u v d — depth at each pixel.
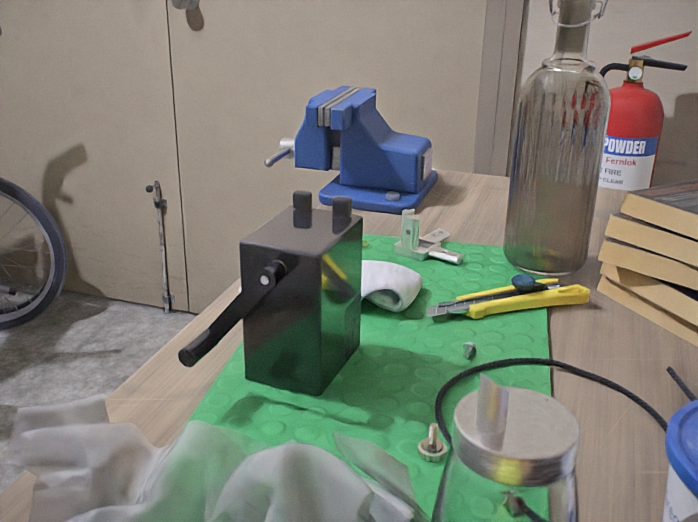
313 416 0.586
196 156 2.383
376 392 0.617
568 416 0.403
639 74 1.666
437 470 0.531
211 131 2.335
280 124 2.254
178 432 0.573
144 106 2.377
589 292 0.760
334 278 0.595
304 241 0.582
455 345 0.686
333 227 0.609
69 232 2.653
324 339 0.596
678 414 0.442
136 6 2.262
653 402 0.617
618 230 0.752
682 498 0.412
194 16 2.215
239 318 0.583
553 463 0.375
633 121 1.664
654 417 0.594
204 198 2.430
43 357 2.363
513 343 0.691
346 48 2.109
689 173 1.830
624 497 0.516
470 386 0.626
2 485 1.839
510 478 0.377
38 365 2.321
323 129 1.033
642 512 0.503
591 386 0.637
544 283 0.765
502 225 0.966
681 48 1.738
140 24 2.279
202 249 2.504
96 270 2.678
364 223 0.966
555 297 0.753
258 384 0.625
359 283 0.652
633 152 1.690
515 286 0.751
